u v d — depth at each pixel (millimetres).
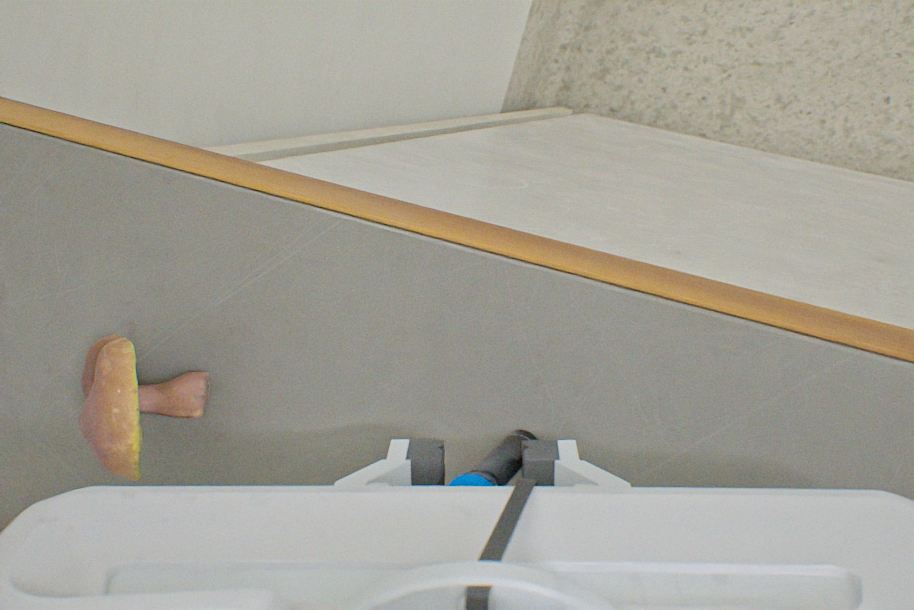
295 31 679
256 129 681
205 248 336
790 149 1122
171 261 342
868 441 282
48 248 358
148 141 356
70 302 362
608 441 308
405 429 331
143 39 548
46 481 390
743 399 290
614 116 1175
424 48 872
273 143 631
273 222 325
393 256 314
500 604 188
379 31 786
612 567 215
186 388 336
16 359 377
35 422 383
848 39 1074
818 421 285
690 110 1146
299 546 222
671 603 204
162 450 367
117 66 538
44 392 378
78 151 342
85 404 323
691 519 232
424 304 315
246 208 327
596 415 307
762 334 283
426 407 326
